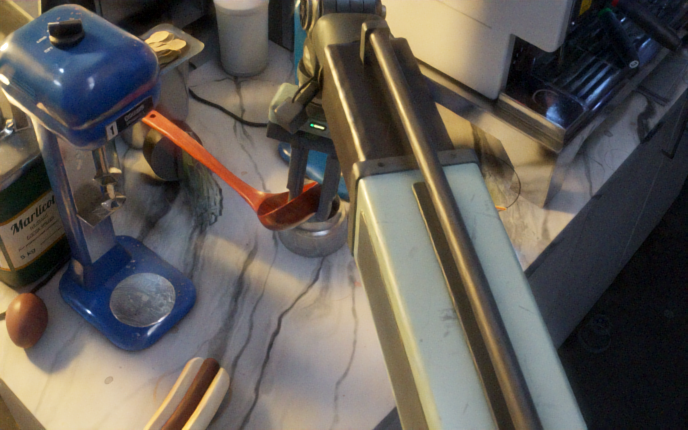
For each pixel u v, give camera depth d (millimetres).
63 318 1140
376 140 648
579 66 1300
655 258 2418
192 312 1154
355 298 1177
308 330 1141
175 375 1088
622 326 2255
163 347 1116
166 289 1150
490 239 575
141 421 1042
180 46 1285
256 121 1410
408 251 567
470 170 618
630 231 1970
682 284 2355
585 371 2159
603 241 1734
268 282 1192
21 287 1172
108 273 1156
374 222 585
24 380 1072
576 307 1912
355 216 643
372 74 701
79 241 1088
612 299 2316
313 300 1173
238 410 1058
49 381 1073
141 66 826
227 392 1074
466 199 599
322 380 1090
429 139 599
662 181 1983
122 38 833
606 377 2147
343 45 726
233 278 1195
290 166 951
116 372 1087
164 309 1129
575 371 2159
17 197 1049
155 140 1256
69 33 824
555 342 1943
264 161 1348
